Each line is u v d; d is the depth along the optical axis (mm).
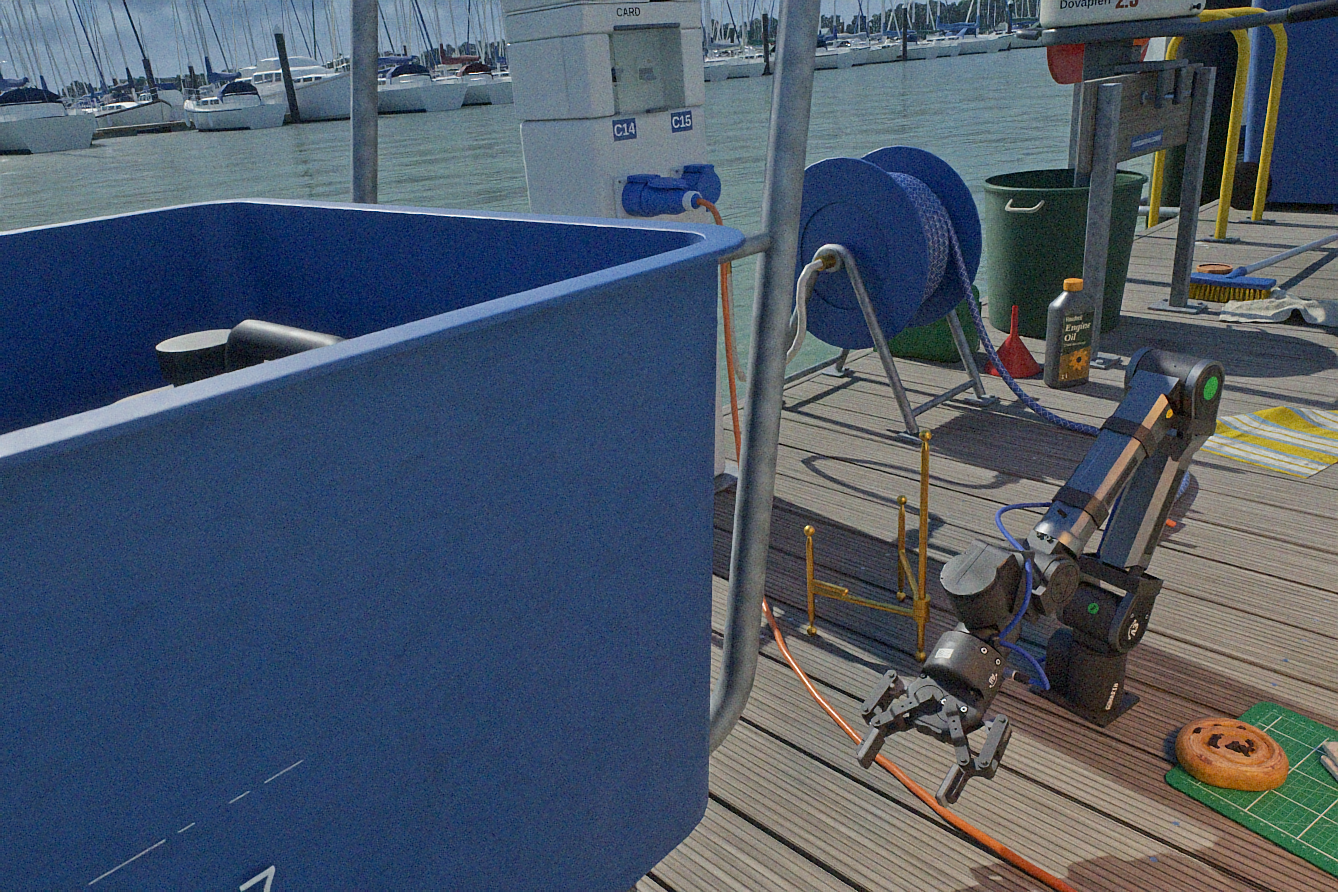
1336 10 2023
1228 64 4413
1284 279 3005
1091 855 969
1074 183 2584
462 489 402
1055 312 2187
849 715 1203
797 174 601
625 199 1552
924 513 1211
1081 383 2249
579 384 437
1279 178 4008
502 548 427
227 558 332
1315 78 3798
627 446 472
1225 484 1716
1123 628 1099
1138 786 1052
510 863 484
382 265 744
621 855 556
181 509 316
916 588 1307
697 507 527
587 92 1485
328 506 356
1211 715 1149
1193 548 1516
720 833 1036
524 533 434
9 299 785
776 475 1908
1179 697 1191
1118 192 2449
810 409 2245
